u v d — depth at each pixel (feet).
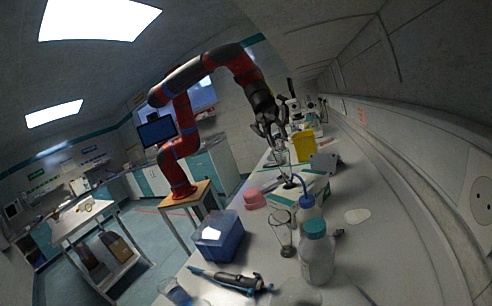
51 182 8.020
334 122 4.359
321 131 3.439
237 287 0.888
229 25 7.076
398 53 0.612
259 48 7.257
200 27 6.434
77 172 10.377
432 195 0.535
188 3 4.336
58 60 3.212
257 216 1.728
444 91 0.321
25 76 2.309
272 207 1.497
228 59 1.504
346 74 2.054
